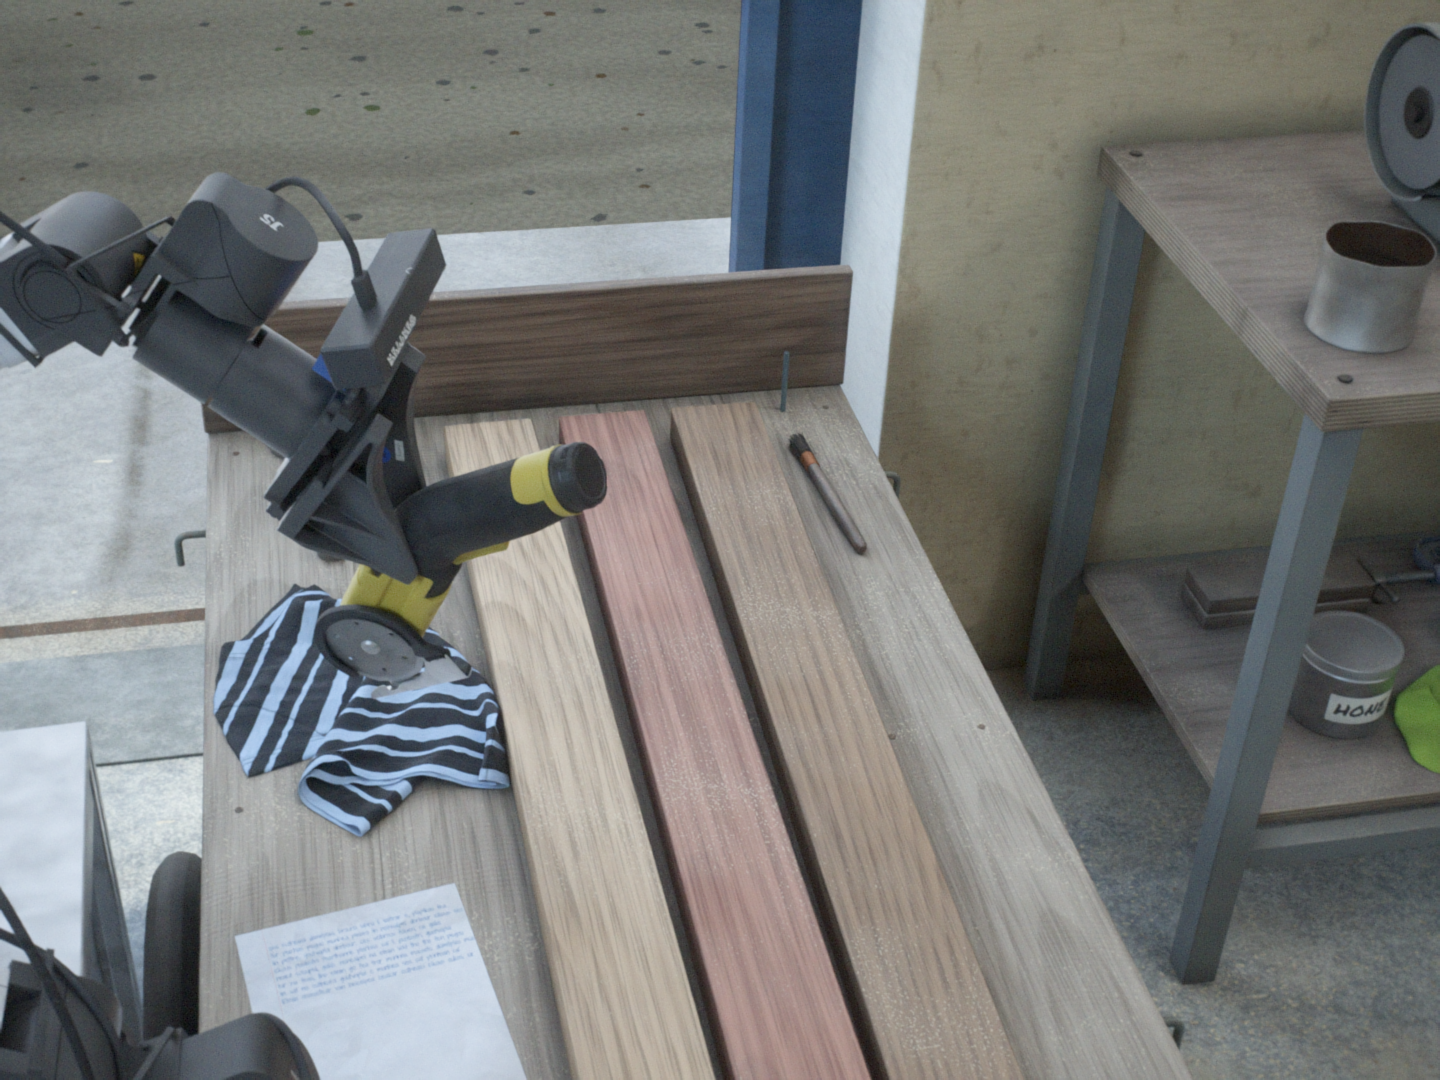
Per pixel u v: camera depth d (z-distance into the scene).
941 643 1.739
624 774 1.523
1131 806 2.416
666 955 1.368
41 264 1.031
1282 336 1.818
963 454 2.408
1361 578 2.384
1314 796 2.121
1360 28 2.180
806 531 1.810
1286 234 1.999
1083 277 2.295
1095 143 2.196
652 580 1.737
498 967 1.407
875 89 2.261
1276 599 1.876
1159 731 2.537
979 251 2.246
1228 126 2.218
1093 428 2.337
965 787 1.582
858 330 2.421
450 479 1.115
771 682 1.623
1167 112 2.192
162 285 1.067
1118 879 2.310
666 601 1.712
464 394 2.023
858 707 1.600
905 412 2.354
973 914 1.465
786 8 2.368
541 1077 1.326
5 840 1.471
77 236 1.038
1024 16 2.090
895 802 1.506
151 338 1.058
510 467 1.087
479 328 1.982
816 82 2.432
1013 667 2.631
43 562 2.767
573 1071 1.306
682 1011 1.327
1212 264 1.938
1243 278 1.914
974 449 2.407
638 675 1.625
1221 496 2.532
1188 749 2.199
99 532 2.832
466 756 1.584
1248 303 1.871
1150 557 2.518
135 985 1.747
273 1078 0.931
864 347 2.400
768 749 1.611
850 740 1.565
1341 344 1.800
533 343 2.005
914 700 1.672
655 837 1.523
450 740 1.592
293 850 1.498
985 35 2.093
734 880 1.431
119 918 1.666
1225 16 2.138
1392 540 2.535
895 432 2.368
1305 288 1.900
